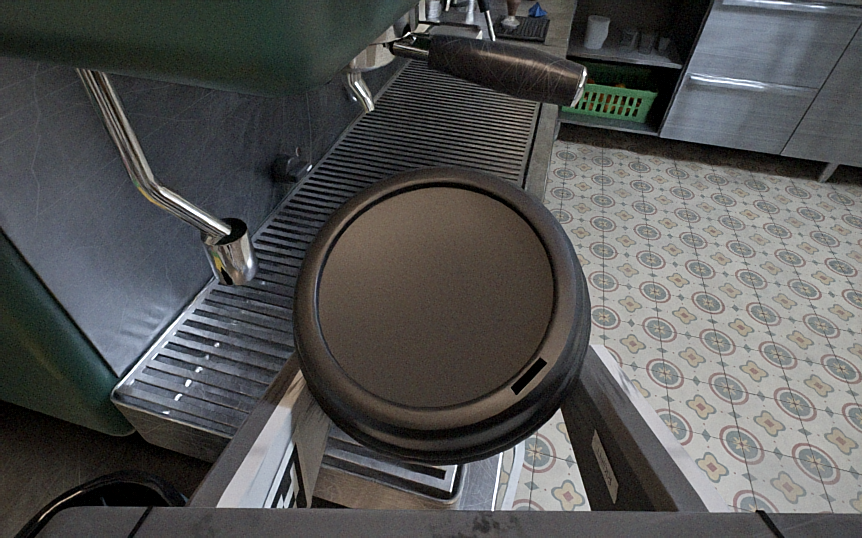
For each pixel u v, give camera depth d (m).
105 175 0.263
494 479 0.396
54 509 0.279
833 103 2.151
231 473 0.070
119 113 0.167
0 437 0.411
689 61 2.201
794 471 1.313
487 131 0.580
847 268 1.963
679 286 1.854
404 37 0.289
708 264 1.957
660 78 2.665
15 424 0.420
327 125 0.525
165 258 0.322
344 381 0.084
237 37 0.097
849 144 2.245
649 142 2.751
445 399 0.081
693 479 0.067
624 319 1.717
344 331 0.090
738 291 1.843
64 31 0.109
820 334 1.690
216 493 0.066
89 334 0.275
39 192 0.230
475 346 0.085
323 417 0.110
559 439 1.364
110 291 0.283
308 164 0.448
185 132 0.316
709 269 1.934
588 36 2.551
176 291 0.340
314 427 0.102
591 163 2.551
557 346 0.080
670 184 2.414
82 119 0.243
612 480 0.080
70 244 0.251
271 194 0.440
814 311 1.774
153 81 0.282
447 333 0.087
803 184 2.451
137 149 0.178
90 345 0.280
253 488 0.070
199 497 0.066
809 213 2.255
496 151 0.546
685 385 1.513
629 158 2.603
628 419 0.081
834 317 1.753
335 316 0.092
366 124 0.585
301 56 0.102
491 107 0.636
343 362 0.087
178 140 0.312
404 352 0.086
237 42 0.098
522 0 1.597
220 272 0.221
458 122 0.596
